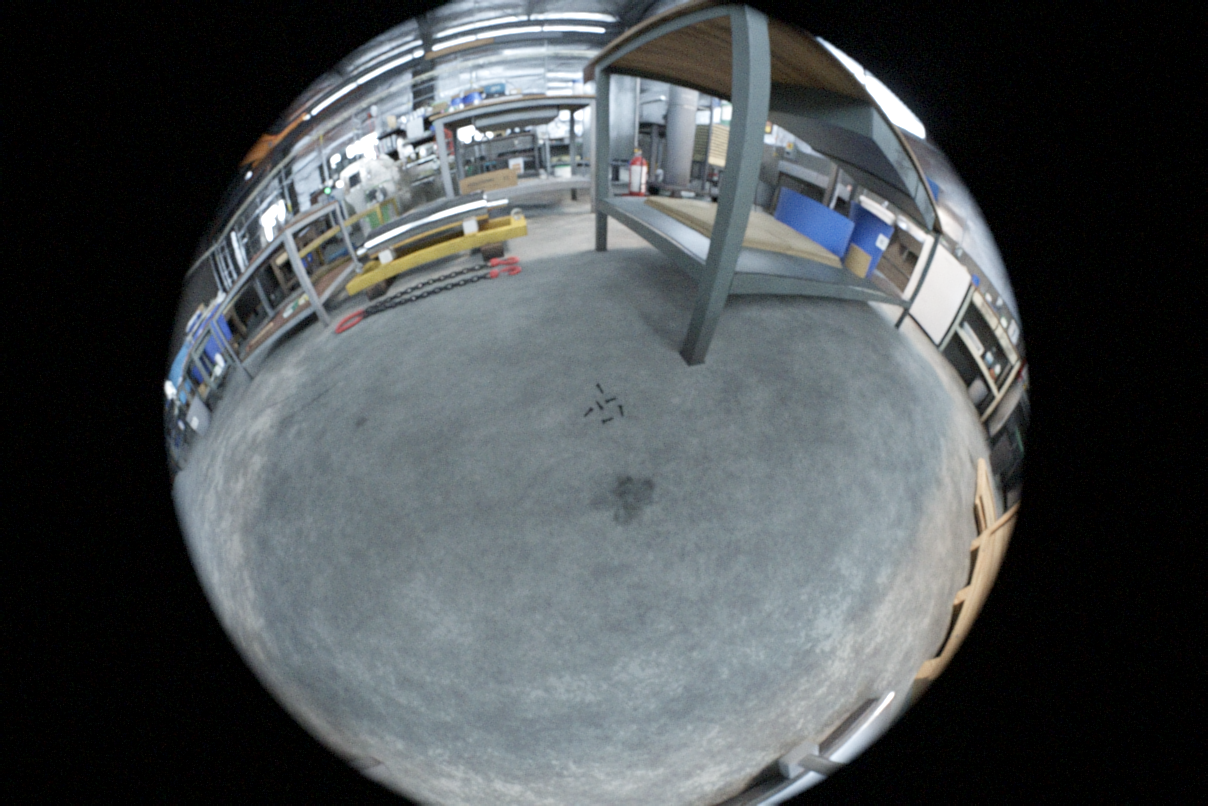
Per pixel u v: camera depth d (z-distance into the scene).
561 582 0.327
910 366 0.669
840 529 0.337
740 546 0.348
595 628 0.287
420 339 0.649
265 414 0.485
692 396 0.524
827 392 0.540
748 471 0.424
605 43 2.189
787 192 0.704
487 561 0.338
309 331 0.798
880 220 0.541
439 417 0.491
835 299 0.918
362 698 0.123
